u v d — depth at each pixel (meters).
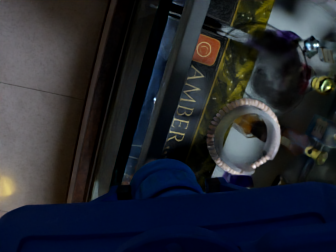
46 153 1.066
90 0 0.907
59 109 1.018
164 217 0.129
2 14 0.839
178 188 0.190
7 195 1.081
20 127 0.998
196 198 0.147
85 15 0.922
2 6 0.829
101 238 0.118
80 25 0.930
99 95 0.417
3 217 0.135
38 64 0.937
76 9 0.905
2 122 0.971
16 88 0.943
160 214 0.132
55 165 1.095
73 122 1.052
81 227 0.124
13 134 1.000
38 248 0.110
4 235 0.116
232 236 0.112
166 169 0.206
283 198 0.137
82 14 0.918
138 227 0.121
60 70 0.967
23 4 0.848
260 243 0.092
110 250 0.108
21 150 1.031
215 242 0.091
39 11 0.872
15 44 0.888
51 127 1.034
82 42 0.953
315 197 0.133
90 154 0.449
